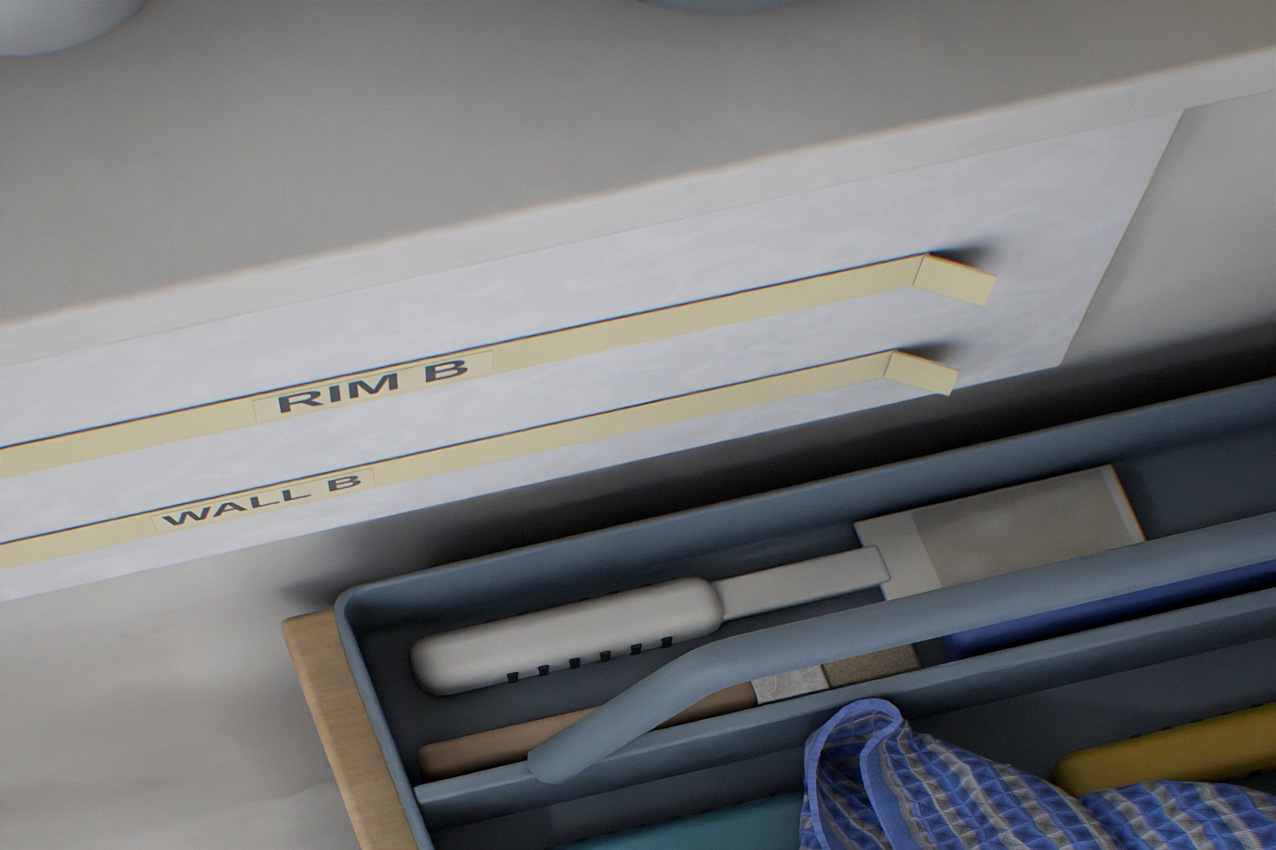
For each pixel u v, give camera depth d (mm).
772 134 497
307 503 993
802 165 500
